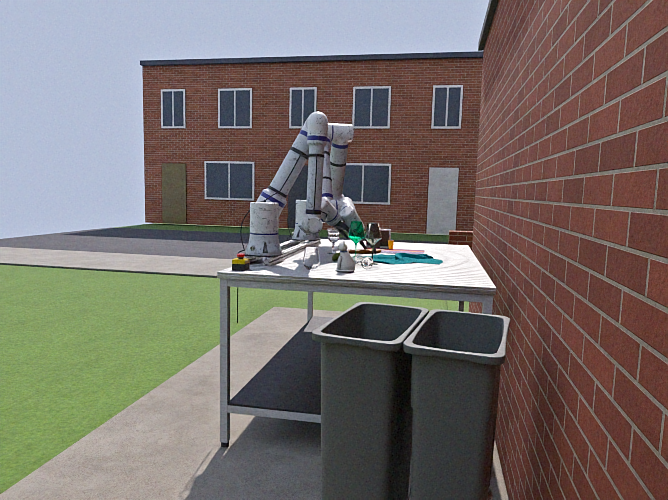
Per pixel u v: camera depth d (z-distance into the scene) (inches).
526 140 87.45
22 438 108.65
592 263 47.21
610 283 42.10
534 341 72.17
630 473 36.07
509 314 97.13
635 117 38.42
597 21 49.39
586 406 46.89
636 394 35.70
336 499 63.51
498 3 148.48
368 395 60.14
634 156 38.24
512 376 89.98
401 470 69.15
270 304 240.80
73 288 266.36
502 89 127.40
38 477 91.03
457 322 73.99
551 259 64.06
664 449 31.09
